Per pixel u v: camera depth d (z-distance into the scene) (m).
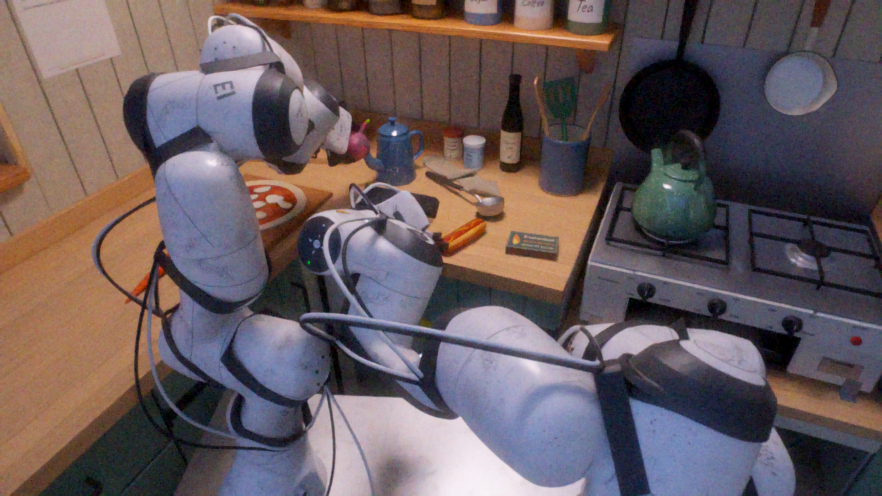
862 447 1.074
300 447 0.877
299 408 0.850
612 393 0.415
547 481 0.416
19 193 1.201
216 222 0.615
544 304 1.197
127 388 0.923
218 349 0.728
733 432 0.381
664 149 1.422
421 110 1.729
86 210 1.343
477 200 1.439
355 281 0.718
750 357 0.699
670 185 1.170
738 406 0.382
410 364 0.516
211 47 0.693
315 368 0.727
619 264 1.162
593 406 0.415
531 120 1.603
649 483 0.399
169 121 0.627
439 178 1.498
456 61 1.595
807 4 1.199
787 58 1.243
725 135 1.412
